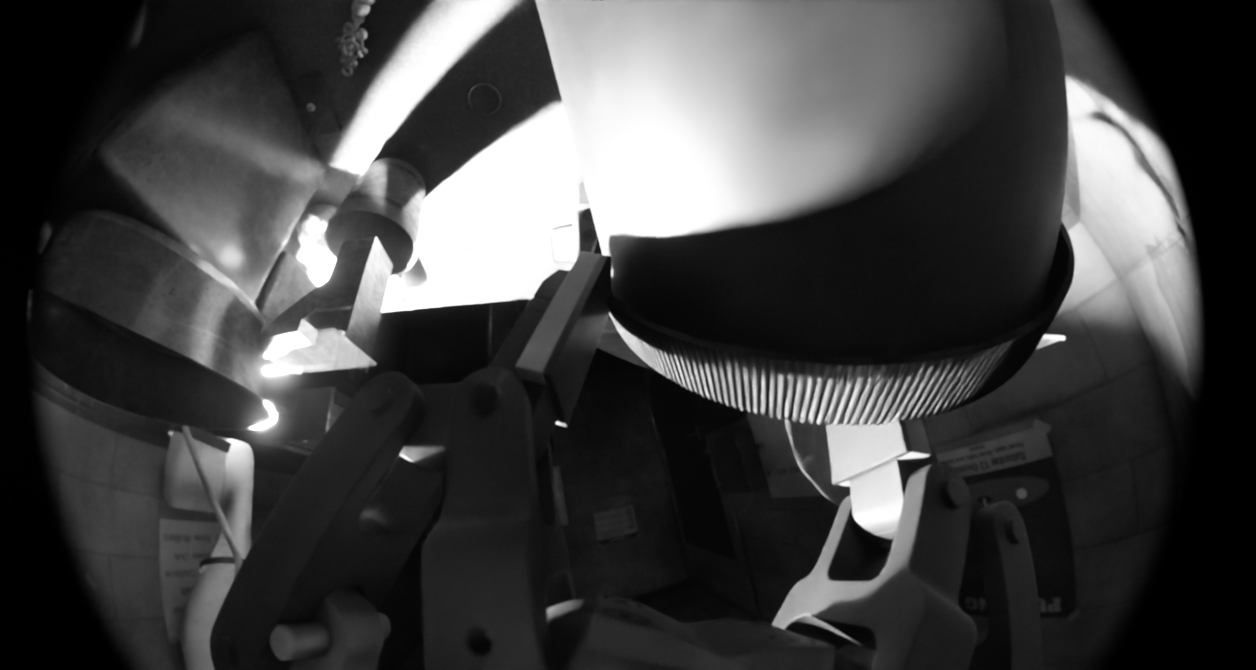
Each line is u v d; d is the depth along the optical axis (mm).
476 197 318
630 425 3211
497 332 1435
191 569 369
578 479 2846
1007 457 465
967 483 571
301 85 143
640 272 61
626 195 51
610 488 2863
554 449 2937
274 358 176
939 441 675
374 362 1178
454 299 479
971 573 494
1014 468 441
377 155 234
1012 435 458
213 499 148
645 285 62
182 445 143
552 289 64
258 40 88
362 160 232
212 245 104
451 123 233
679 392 2588
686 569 2604
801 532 1260
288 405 740
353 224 243
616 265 71
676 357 60
